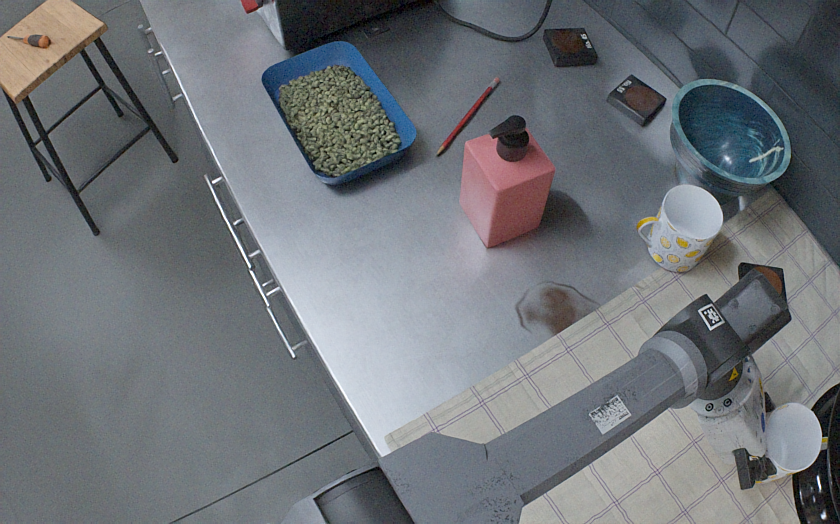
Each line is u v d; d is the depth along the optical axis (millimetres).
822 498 605
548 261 792
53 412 1561
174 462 1515
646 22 942
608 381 387
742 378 514
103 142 2039
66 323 1699
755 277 463
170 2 1054
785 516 620
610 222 821
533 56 973
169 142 2032
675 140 776
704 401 529
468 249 799
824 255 798
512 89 935
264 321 1719
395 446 677
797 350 727
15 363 1627
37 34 1408
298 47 980
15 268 1787
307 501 314
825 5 619
